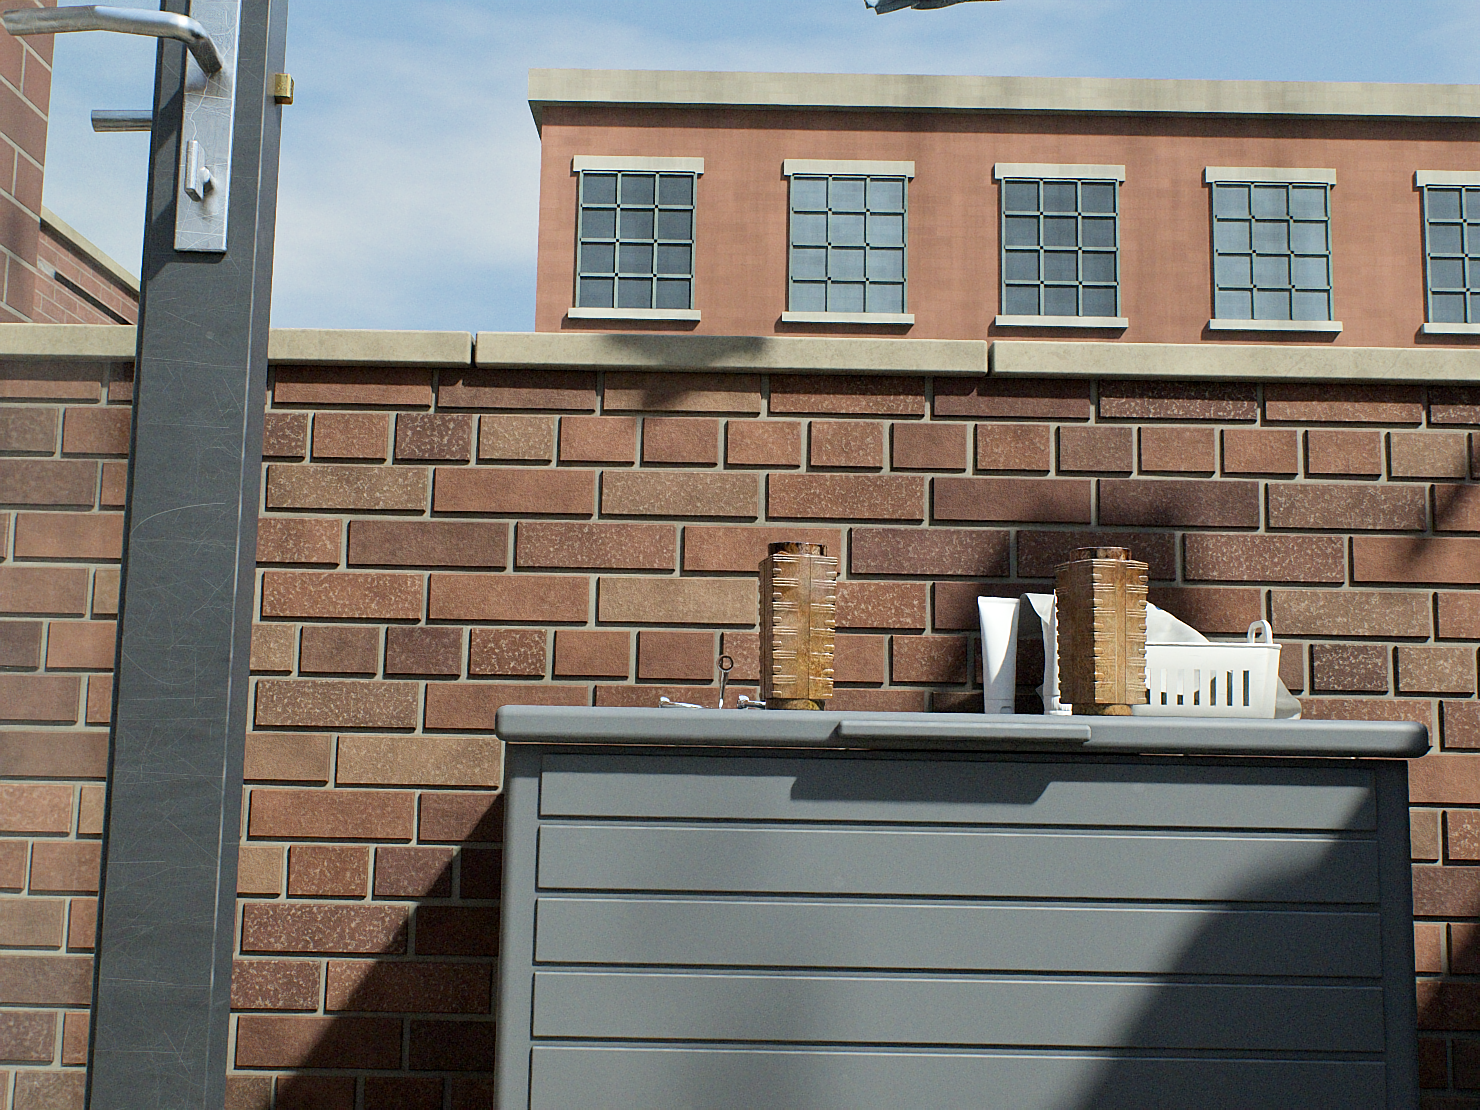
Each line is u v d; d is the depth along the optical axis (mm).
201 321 1036
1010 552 2075
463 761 2034
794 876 1537
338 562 2068
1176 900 1539
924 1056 1516
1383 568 2068
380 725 2040
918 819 1545
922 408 2095
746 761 1552
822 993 1523
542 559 2068
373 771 2033
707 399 2096
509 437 2089
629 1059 1515
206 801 997
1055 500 2078
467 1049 1988
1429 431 2097
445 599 2061
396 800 2028
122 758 997
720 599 2062
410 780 2032
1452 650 2054
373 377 2099
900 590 2063
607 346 2084
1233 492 2080
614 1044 1521
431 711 2043
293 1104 1978
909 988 1524
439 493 2079
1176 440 2090
